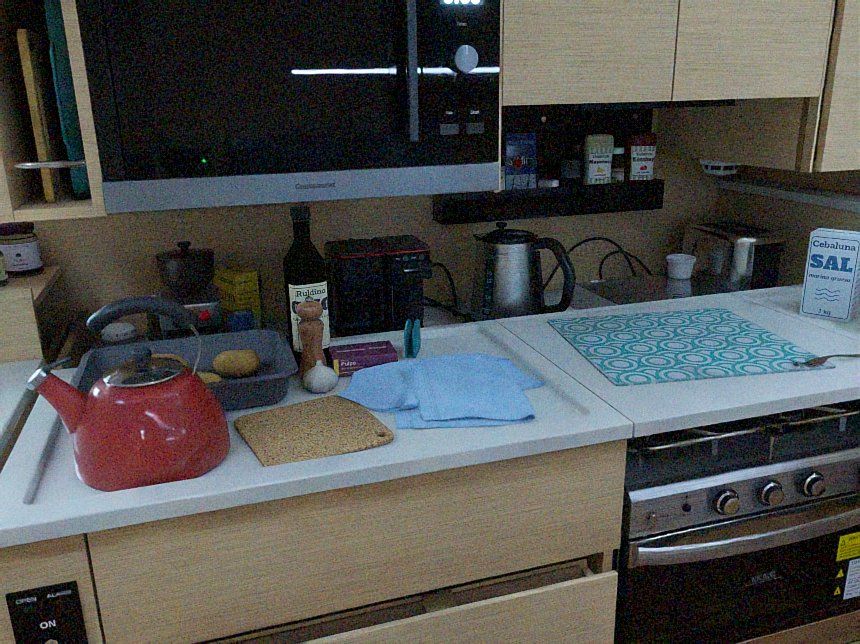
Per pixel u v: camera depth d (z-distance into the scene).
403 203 1.716
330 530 0.914
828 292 1.448
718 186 1.966
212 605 0.894
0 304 1.242
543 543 1.023
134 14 0.998
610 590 1.086
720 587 1.400
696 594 1.381
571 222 1.863
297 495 0.876
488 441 0.952
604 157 1.770
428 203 1.734
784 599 1.364
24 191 1.104
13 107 1.096
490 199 1.693
